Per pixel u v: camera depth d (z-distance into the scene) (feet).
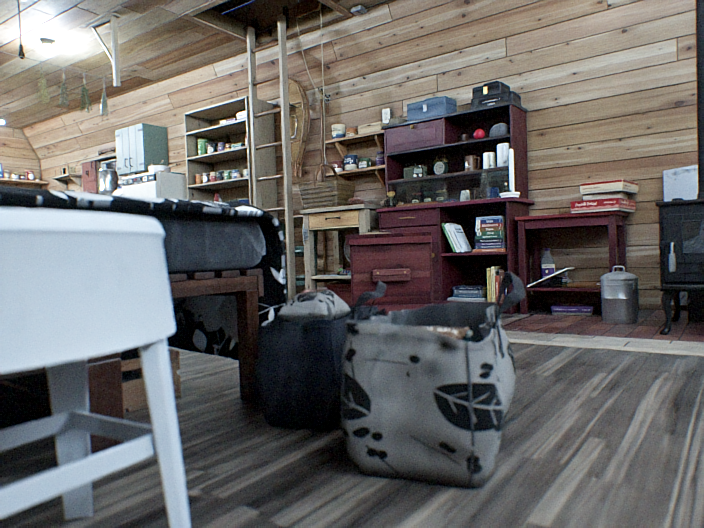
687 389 5.266
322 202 14.054
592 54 11.663
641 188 11.221
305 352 4.335
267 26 15.819
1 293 1.856
